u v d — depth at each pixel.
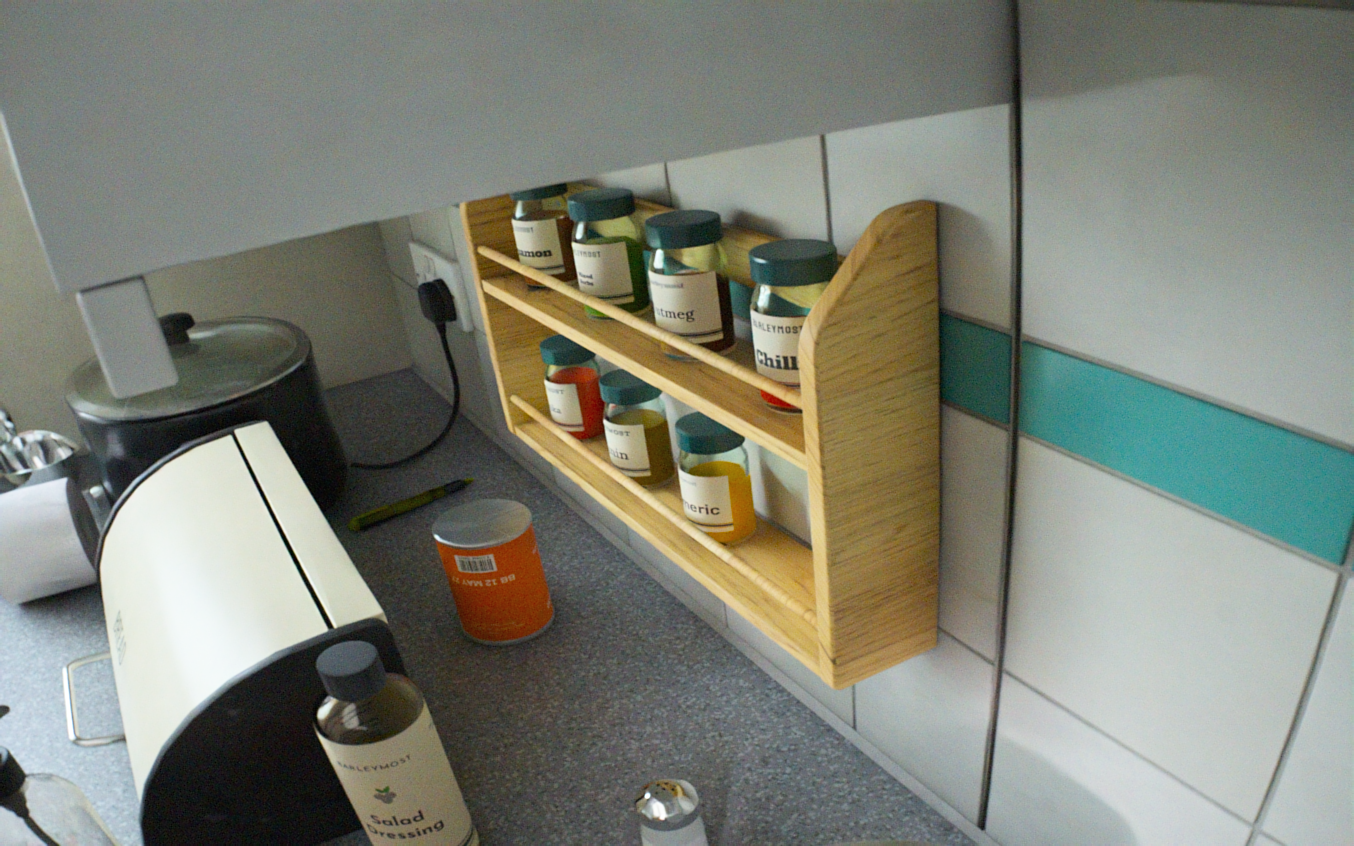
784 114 0.331
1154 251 0.343
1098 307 0.374
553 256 0.724
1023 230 0.393
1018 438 0.439
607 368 0.808
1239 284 0.317
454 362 1.207
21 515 0.866
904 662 0.579
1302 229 0.290
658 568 0.866
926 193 0.433
